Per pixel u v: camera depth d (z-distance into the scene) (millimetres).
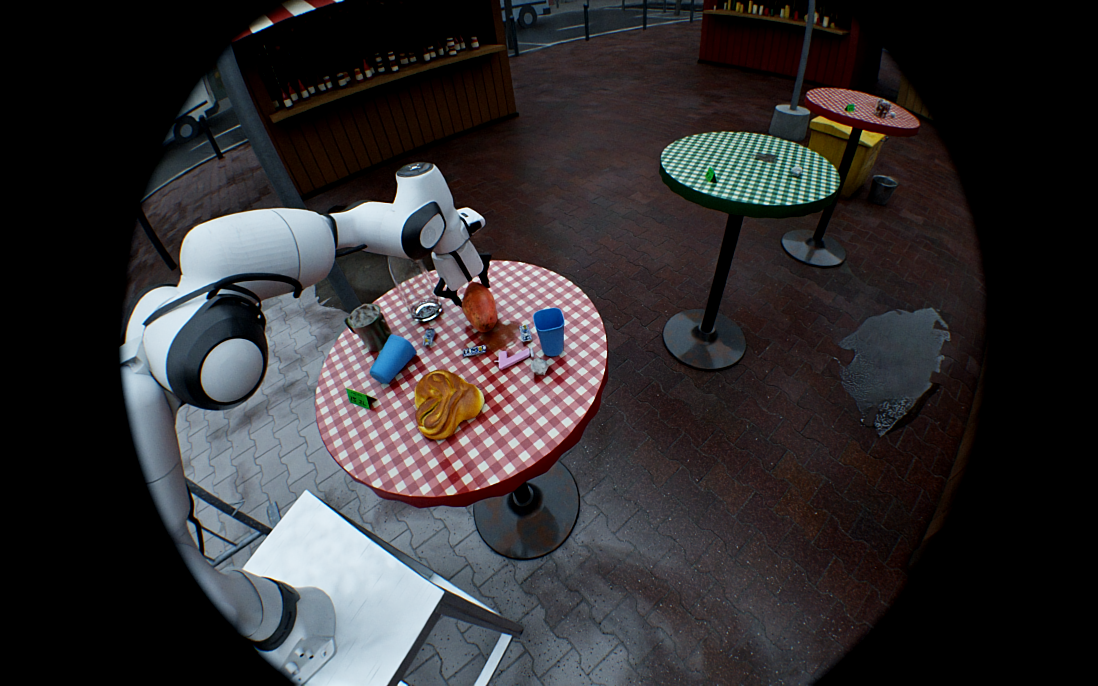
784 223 2944
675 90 5766
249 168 5568
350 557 703
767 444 1724
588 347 863
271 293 432
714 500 1583
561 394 782
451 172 4228
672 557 1447
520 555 1493
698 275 2597
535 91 6380
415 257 672
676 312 2374
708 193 1292
